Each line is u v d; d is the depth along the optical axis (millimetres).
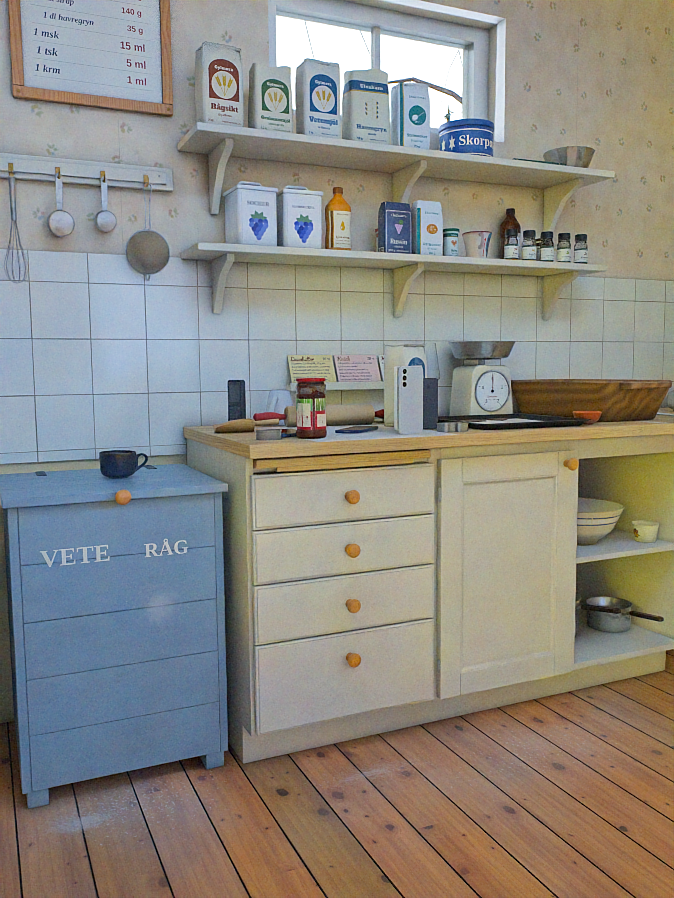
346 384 2441
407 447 1896
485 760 1941
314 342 2442
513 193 2700
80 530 1733
